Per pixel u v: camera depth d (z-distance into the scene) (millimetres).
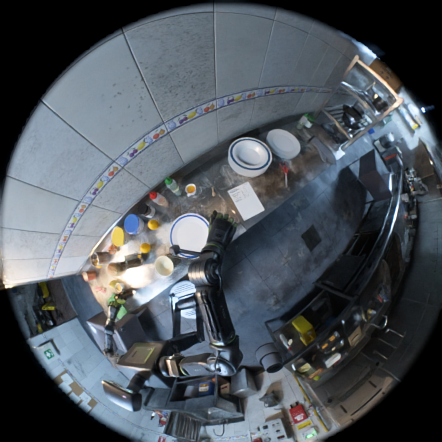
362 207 1775
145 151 447
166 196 781
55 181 174
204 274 272
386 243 862
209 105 418
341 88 468
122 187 517
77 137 158
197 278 282
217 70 250
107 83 95
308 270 1652
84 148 211
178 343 644
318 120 1083
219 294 289
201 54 159
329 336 743
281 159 826
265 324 1518
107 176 392
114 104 176
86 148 218
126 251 745
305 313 1310
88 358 837
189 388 1167
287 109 682
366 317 750
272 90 450
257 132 793
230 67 251
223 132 655
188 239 759
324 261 1669
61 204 253
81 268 625
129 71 107
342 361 704
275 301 1608
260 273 1631
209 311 261
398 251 839
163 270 732
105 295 708
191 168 768
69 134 124
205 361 284
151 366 309
